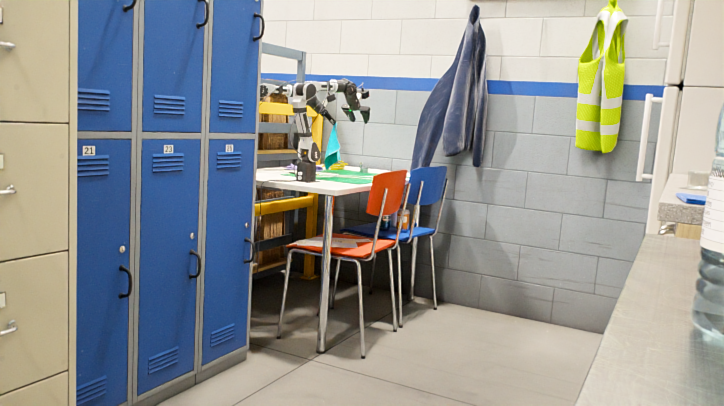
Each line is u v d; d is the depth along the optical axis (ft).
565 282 10.823
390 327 10.245
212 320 7.733
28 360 4.911
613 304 10.489
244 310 8.301
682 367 1.169
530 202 10.982
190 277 7.259
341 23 12.401
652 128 9.981
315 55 12.741
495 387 8.161
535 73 10.749
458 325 10.578
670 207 4.165
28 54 4.610
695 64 7.519
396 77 11.953
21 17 4.529
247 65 7.750
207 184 7.364
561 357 9.403
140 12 6.175
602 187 10.407
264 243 11.903
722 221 1.321
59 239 5.030
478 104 10.816
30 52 4.622
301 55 12.250
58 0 4.773
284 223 12.629
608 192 10.371
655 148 9.986
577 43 10.391
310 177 9.056
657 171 7.814
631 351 1.237
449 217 11.706
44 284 4.957
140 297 6.624
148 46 6.316
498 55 11.016
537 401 7.825
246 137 7.902
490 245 11.386
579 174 10.559
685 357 1.223
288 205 11.955
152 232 6.666
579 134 10.121
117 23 5.947
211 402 7.219
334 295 10.962
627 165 10.199
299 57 12.197
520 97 10.902
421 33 11.643
